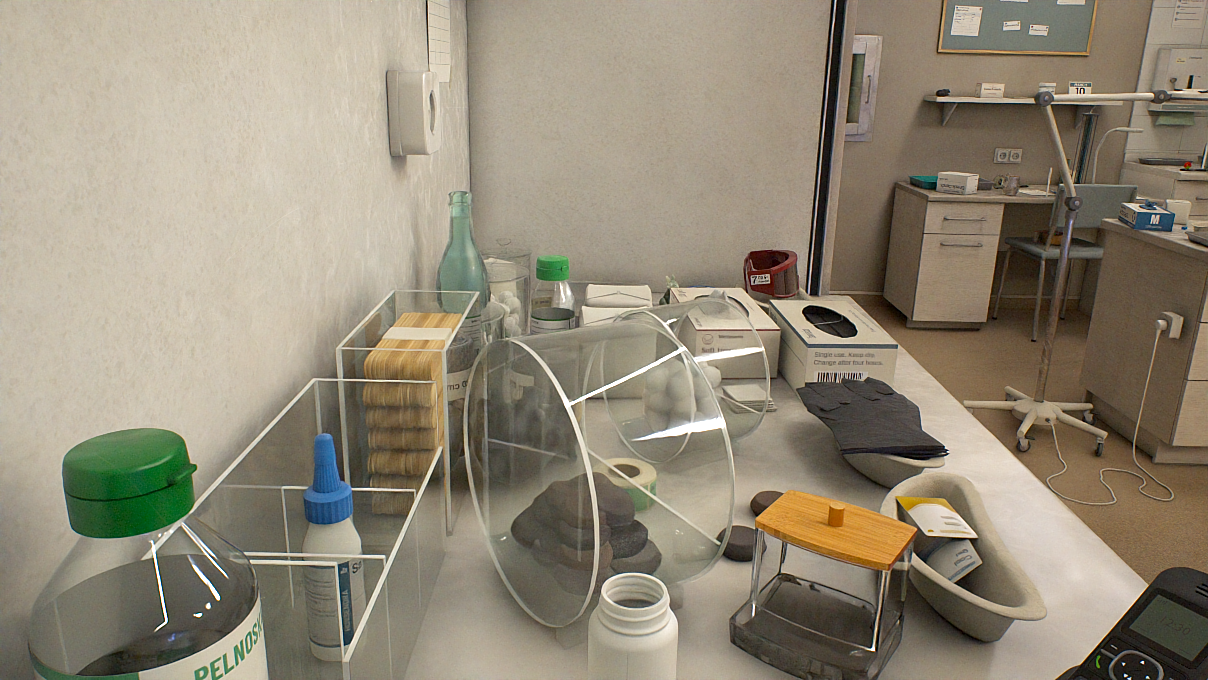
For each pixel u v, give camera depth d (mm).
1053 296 3335
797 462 824
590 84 1335
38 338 335
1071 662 551
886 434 769
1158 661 436
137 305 406
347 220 731
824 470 808
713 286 1424
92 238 369
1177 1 4806
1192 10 4818
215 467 492
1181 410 3089
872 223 5192
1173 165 4916
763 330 1023
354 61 741
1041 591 626
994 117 5007
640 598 483
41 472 339
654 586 477
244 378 529
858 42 4871
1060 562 664
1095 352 3628
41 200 335
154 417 423
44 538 342
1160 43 4872
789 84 1331
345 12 713
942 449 746
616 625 454
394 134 862
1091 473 3142
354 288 756
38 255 334
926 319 4785
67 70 350
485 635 566
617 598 481
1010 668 544
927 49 4905
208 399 481
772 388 1013
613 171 1372
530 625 577
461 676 527
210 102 475
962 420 931
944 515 649
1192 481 3095
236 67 507
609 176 1375
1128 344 3400
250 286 534
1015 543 689
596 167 1371
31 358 331
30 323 330
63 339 351
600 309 998
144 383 413
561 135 1357
